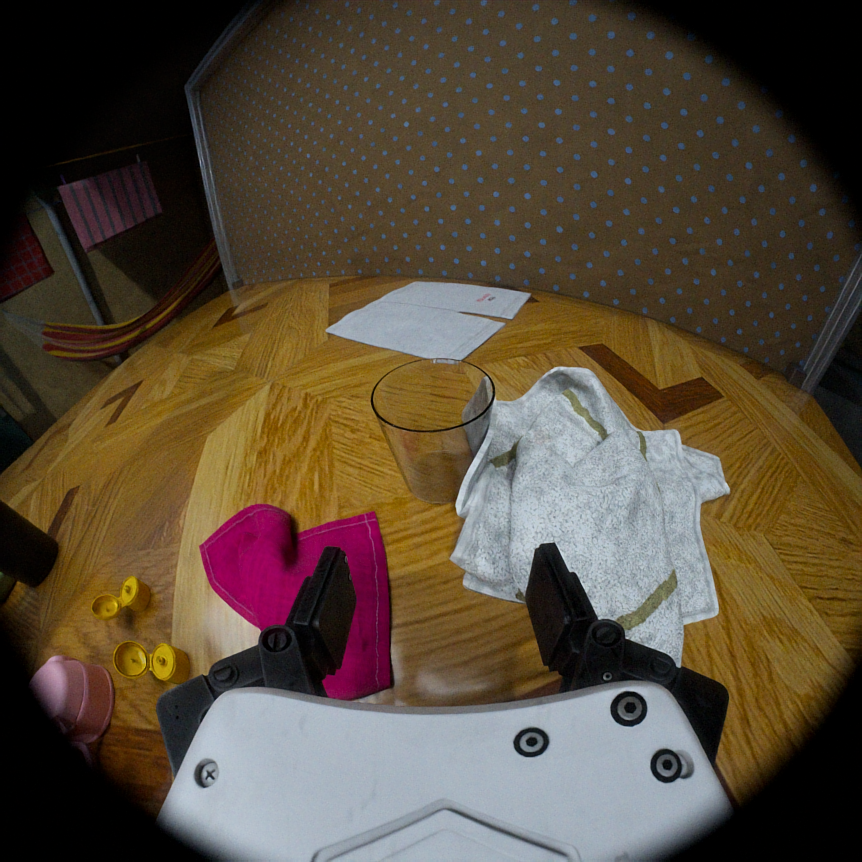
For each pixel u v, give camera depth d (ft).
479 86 1.044
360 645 0.524
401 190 1.823
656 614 0.436
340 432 1.025
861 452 1.013
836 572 0.367
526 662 0.495
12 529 0.395
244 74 1.187
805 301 0.850
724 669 0.350
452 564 0.678
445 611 0.597
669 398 1.050
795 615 0.354
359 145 1.623
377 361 1.342
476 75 0.986
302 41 0.936
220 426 1.111
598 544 0.514
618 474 0.614
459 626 0.570
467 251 1.984
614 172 1.144
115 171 1.742
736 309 1.223
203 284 4.562
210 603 0.581
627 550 0.510
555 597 0.275
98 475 0.934
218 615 0.560
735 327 1.293
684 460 0.755
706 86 0.503
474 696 0.453
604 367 1.219
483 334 1.438
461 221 1.838
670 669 0.170
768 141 0.504
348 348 1.463
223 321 2.239
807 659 0.266
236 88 1.308
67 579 0.514
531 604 0.352
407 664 0.512
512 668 0.490
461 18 0.694
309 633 0.239
